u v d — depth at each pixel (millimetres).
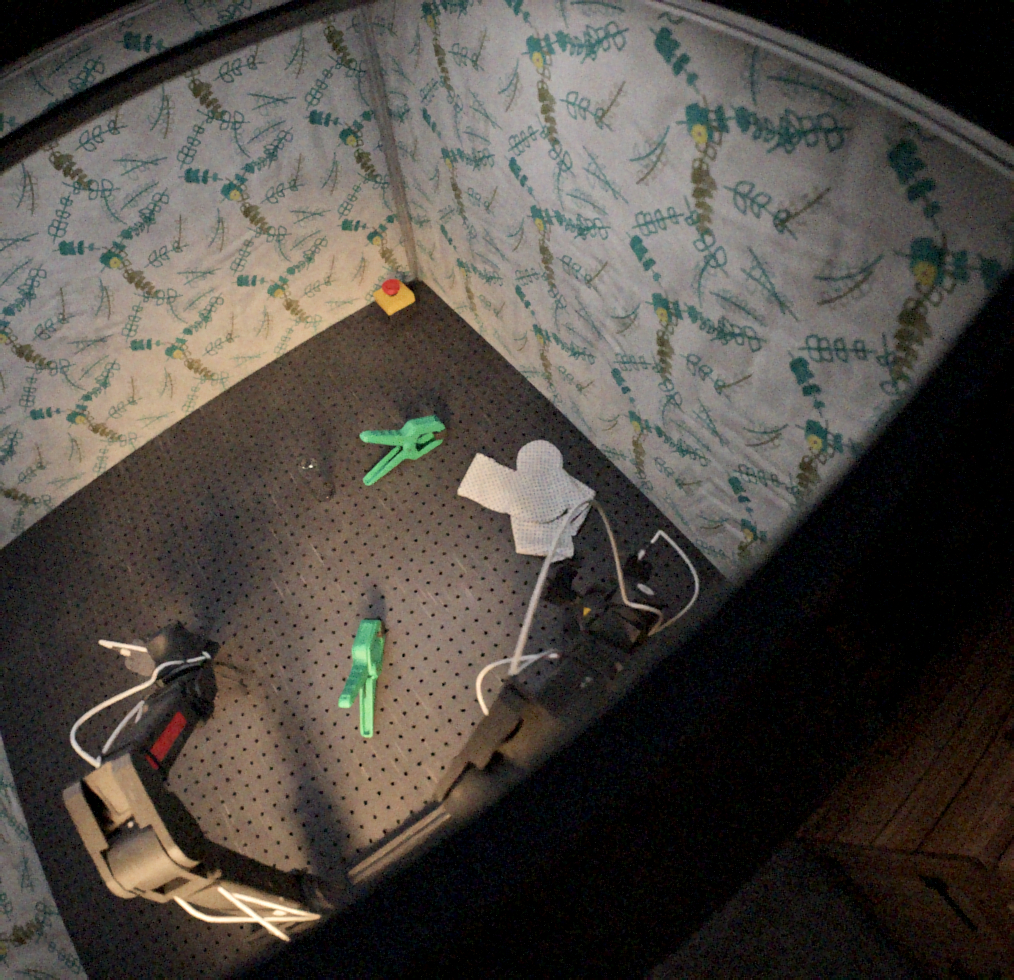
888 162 338
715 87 418
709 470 776
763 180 441
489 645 861
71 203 681
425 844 99
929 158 311
